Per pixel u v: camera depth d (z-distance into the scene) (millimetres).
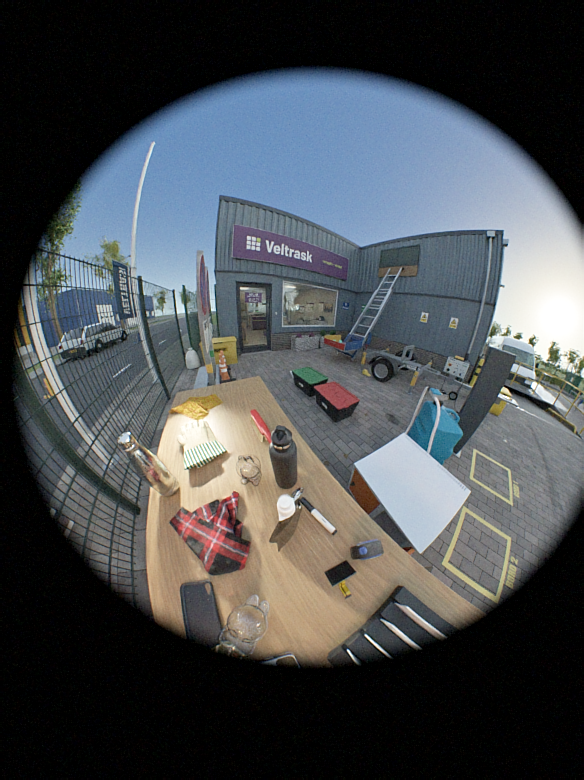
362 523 275
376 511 631
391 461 782
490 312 2308
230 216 2366
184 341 5321
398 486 631
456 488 517
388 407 2165
